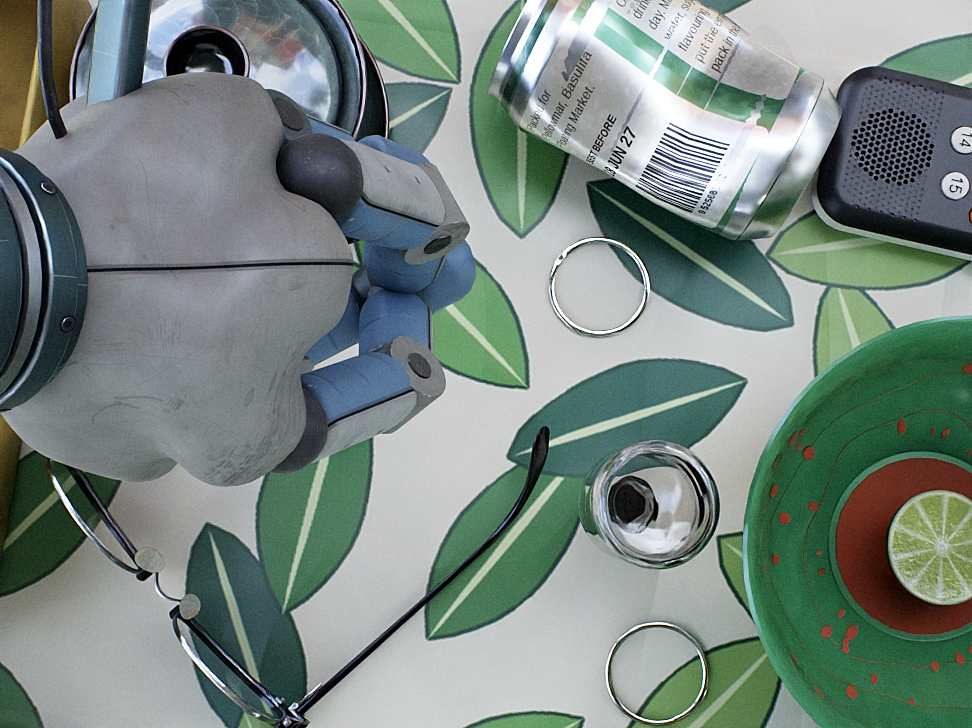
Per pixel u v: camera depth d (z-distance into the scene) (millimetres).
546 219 555
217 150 342
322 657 539
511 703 538
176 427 343
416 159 480
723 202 506
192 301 328
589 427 548
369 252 434
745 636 541
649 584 542
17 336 308
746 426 548
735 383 550
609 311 552
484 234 554
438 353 550
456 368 549
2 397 320
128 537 542
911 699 517
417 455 546
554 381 549
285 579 541
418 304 434
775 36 563
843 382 505
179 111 341
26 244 306
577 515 545
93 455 359
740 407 549
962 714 514
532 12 504
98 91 346
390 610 541
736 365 550
